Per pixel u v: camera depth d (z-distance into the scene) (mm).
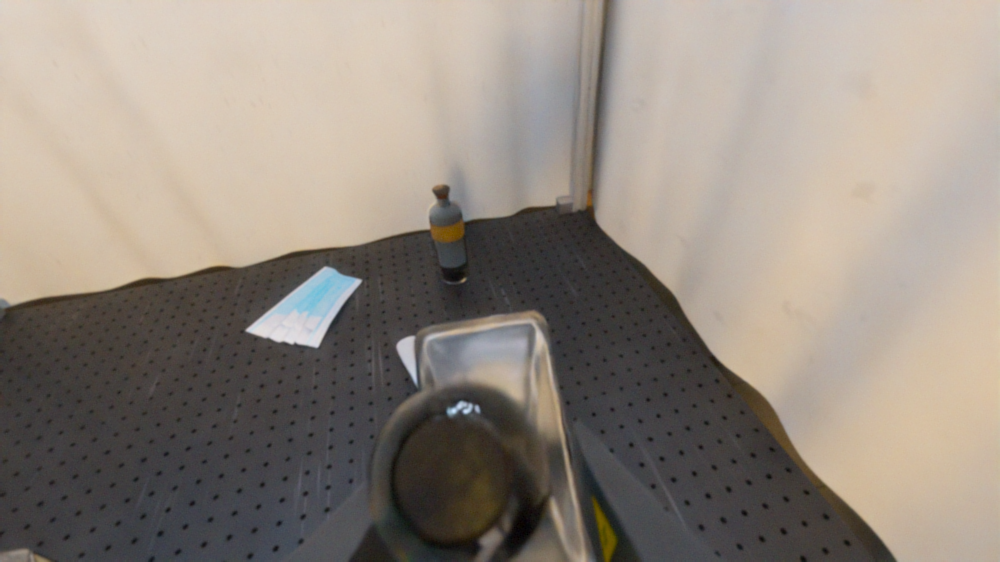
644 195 694
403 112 729
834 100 360
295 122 692
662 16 549
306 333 664
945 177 306
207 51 616
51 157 651
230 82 645
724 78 489
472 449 52
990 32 269
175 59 609
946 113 300
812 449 461
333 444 524
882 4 312
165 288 782
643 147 659
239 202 753
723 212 527
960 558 341
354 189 787
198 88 639
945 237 308
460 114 763
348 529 76
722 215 530
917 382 343
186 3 577
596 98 875
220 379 612
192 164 689
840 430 422
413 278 764
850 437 413
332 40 642
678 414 529
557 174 884
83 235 728
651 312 666
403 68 683
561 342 629
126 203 707
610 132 736
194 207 737
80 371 639
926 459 356
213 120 670
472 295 720
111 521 468
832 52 354
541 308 688
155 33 585
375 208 827
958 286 302
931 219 318
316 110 686
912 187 330
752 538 421
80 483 504
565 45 728
